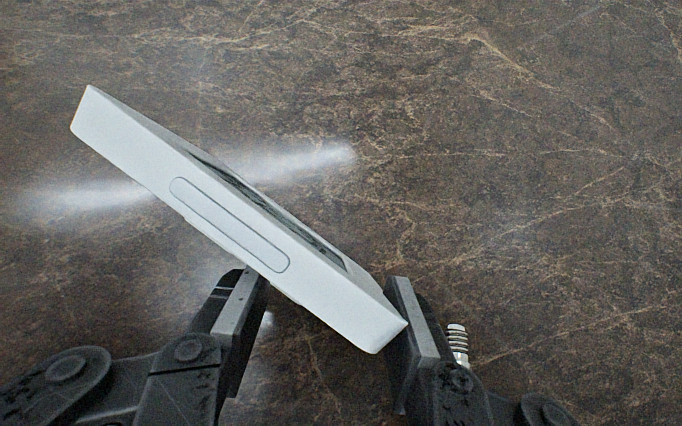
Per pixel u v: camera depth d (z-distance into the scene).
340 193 0.176
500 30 0.223
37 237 0.145
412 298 0.090
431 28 0.213
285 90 0.184
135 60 0.172
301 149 0.177
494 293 0.179
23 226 0.145
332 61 0.193
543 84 0.220
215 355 0.058
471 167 0.194
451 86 0.205
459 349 0.153
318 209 0.171
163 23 0.179
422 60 0.206
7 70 0.159
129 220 0.154
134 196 0.156
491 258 0.183
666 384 0.186
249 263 0.075
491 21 0.224
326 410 0.151
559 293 0.186
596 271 0.194
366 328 0.074
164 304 0.148
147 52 0.174
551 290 0.186
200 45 0.180
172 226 0.156
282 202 0.169
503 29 0.224
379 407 0.155
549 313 0.182
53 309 0.140
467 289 0.177
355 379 0.156
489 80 0.212
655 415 0.180
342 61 0.195
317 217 0.170
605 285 0.193
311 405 0.150
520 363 0.173
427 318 0.088
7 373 0.132
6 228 0.144
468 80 0.209
